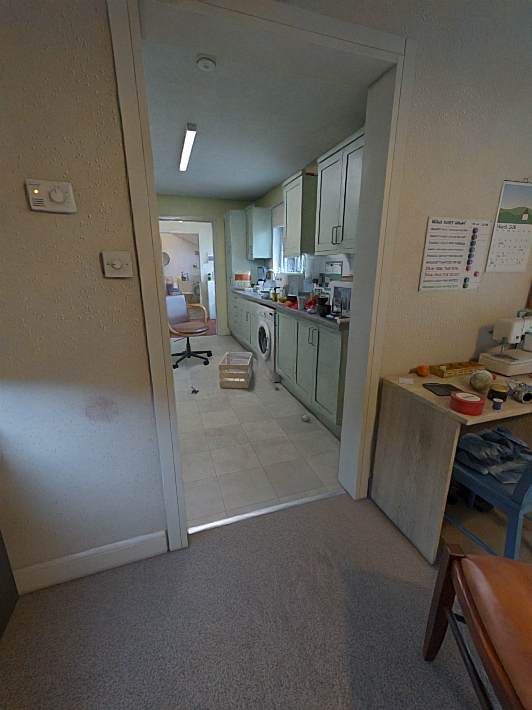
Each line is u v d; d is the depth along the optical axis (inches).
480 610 30.58
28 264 39.35
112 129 38.54
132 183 40.12
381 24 45.48
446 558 36.84
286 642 43.45
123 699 38.01
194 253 397.07
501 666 26.87
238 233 195.37
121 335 45.03
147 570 53.52
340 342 82.84
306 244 125.20
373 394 62.81
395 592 50.05
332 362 88.46
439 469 51.04
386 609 47.61
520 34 53.01
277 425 101.72
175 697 38.12
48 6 34.14
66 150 37.65
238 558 55.62
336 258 122.29
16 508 46.71
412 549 57.55
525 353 67.12
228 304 223.24
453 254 60.37
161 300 44.96
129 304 44.29
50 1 34.10
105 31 36.08
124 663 41.31
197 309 375.42
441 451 50.32
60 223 39.30
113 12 35.44
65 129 37.13
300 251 125.23
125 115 38.11
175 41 42.57
